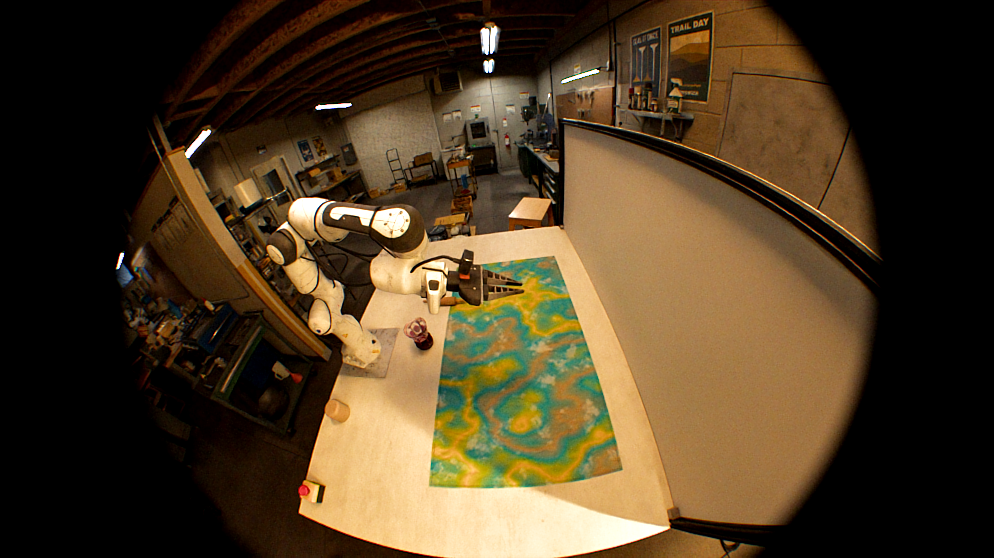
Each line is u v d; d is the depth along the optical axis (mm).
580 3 1512
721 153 549
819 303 125
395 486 508
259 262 1338
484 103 4759
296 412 1326
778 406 168
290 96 2333
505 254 1404
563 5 1626
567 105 2994
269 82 1410
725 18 395
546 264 1278
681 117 960
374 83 3696
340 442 613
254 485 755
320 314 633
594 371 762
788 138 274
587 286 1104
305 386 1531
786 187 331
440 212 3976
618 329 840
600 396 685
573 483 486
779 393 172
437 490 505
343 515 406
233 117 1835
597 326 914
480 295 484
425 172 5813
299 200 437
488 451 598
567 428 623
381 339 988
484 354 889
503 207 3760
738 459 215
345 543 635
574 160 1086
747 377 245
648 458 487
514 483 511
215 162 1788
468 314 1066
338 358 1770
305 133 3856
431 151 5451
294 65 1389
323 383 1563
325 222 405
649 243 573
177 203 562
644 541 574
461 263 474
